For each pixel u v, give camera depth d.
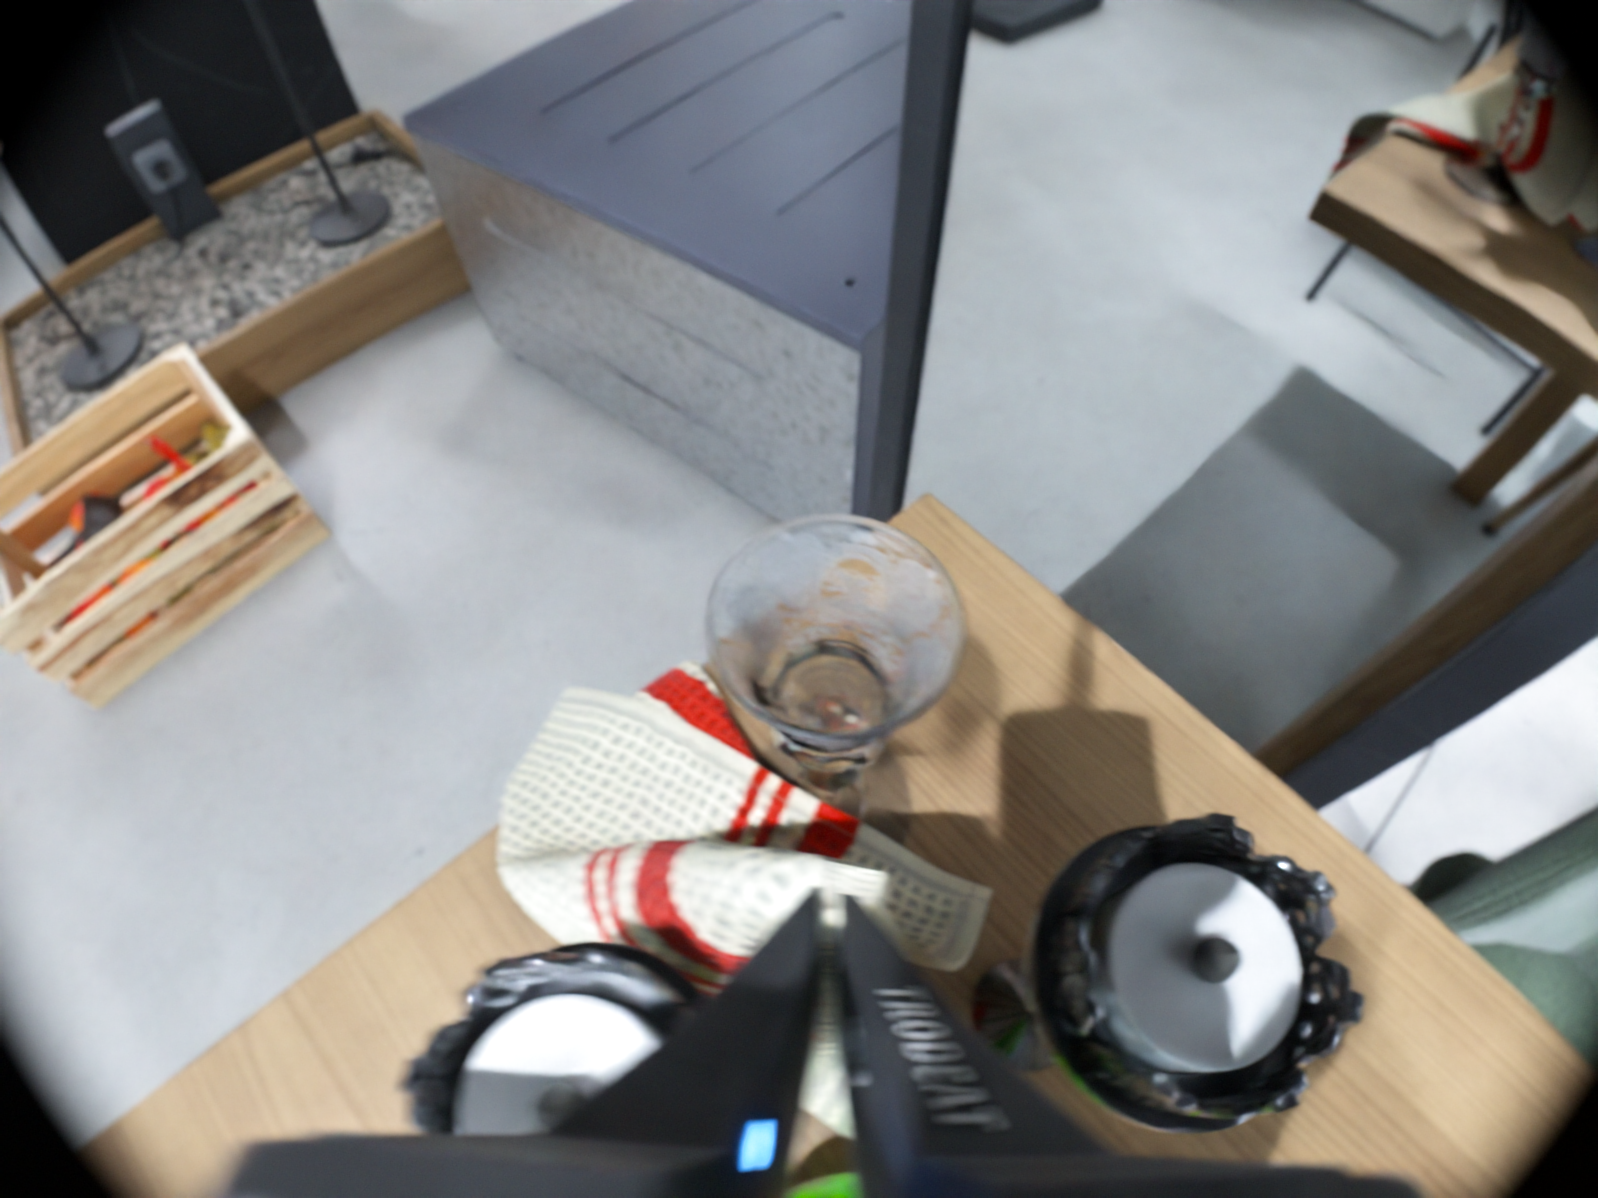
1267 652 0.557
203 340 1.398
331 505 1.343
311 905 0.998
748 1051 0.075
